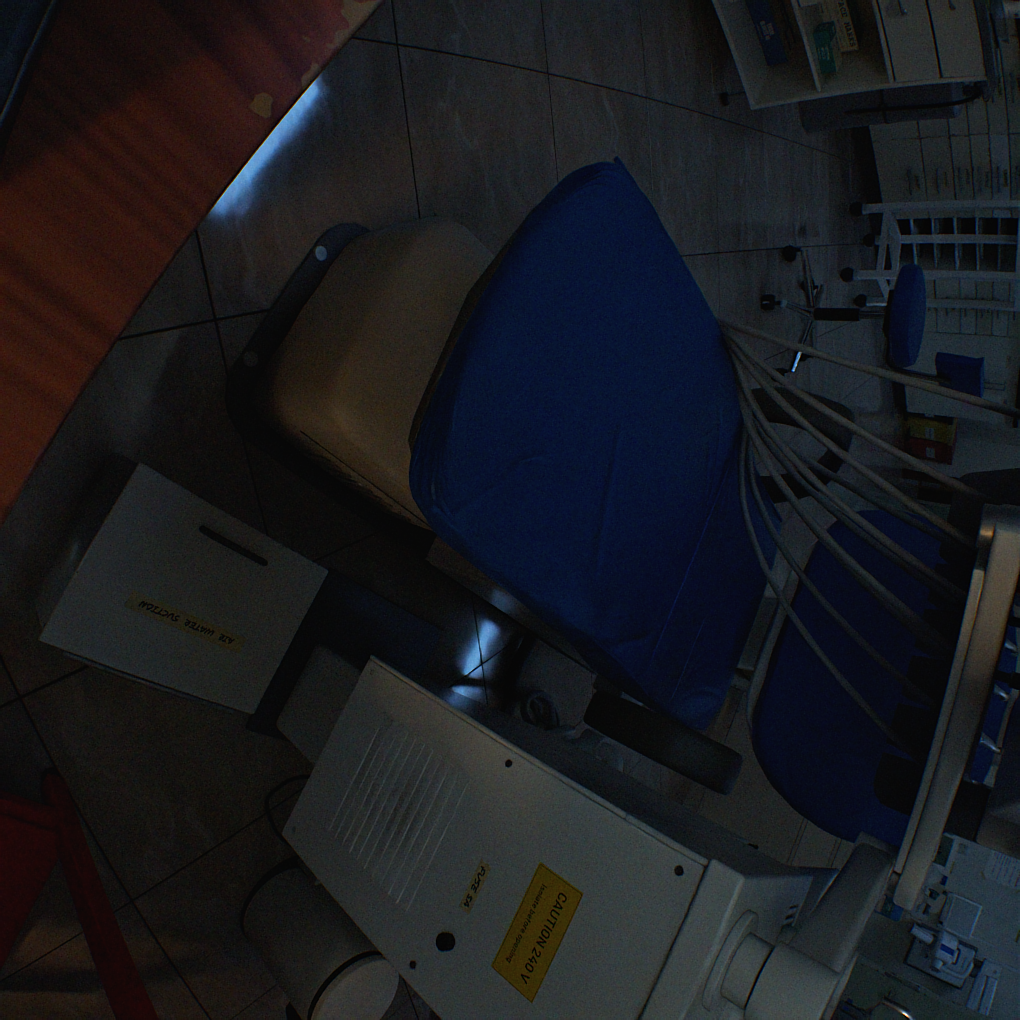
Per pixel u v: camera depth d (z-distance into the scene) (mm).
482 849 548
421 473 553
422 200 1031
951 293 3136
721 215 1818
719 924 405
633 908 451
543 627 1094
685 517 835
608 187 623
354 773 679
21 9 64
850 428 721
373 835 626
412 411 739
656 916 438
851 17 1420
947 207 2461
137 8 112
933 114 1867
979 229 2741
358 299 765
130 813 849
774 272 2192
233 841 987
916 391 3989
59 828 650
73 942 800
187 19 120
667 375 736
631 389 689
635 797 662
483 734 608
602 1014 423
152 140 123
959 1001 3160
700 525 890
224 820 969
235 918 1012
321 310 820
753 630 1283
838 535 1145
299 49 141
